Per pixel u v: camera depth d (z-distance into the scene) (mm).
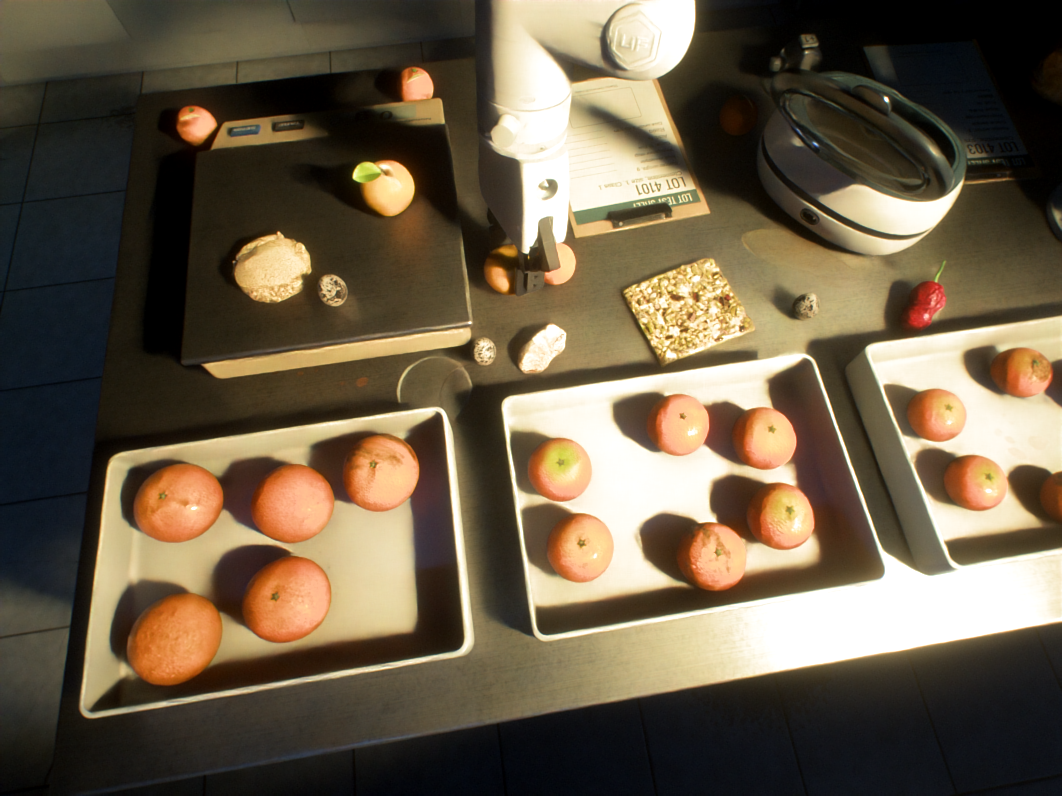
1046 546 562
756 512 538
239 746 504
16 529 1440
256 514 524
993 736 1285
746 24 2095
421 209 629
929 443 600
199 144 729
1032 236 700
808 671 1331
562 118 486
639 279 676
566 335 649
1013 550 561
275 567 505
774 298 667
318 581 508
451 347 643
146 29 1820
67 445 1518
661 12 381
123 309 659
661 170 730
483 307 662
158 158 738
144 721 511
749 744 1278
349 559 556
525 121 471
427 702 517
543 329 632
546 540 563
